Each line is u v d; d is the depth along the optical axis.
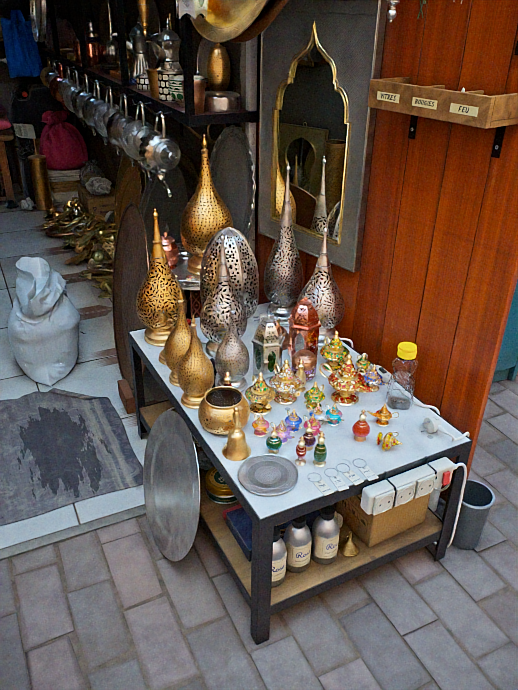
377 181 1.488
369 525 1.347
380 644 1.279
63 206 3.792
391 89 1.240
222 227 1.811
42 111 3.907
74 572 1.427
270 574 1.180
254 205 1.832
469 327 1.387
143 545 1.501
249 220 1.863
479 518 1.443
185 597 1.372
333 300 1.582
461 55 1.213
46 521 1.562
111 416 1.949
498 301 1.305
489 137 1.214
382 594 1.386
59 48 3.328
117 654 1.253
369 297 1.629
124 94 2.118
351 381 1.377
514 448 1.849
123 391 1.974
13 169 4.305
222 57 1.882
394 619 1.330
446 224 1.358
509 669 1.235
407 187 1.418
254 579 1.189
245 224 1.890
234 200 1.929
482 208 1.272
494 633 1.305
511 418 1.981
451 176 1.312
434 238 1.396
